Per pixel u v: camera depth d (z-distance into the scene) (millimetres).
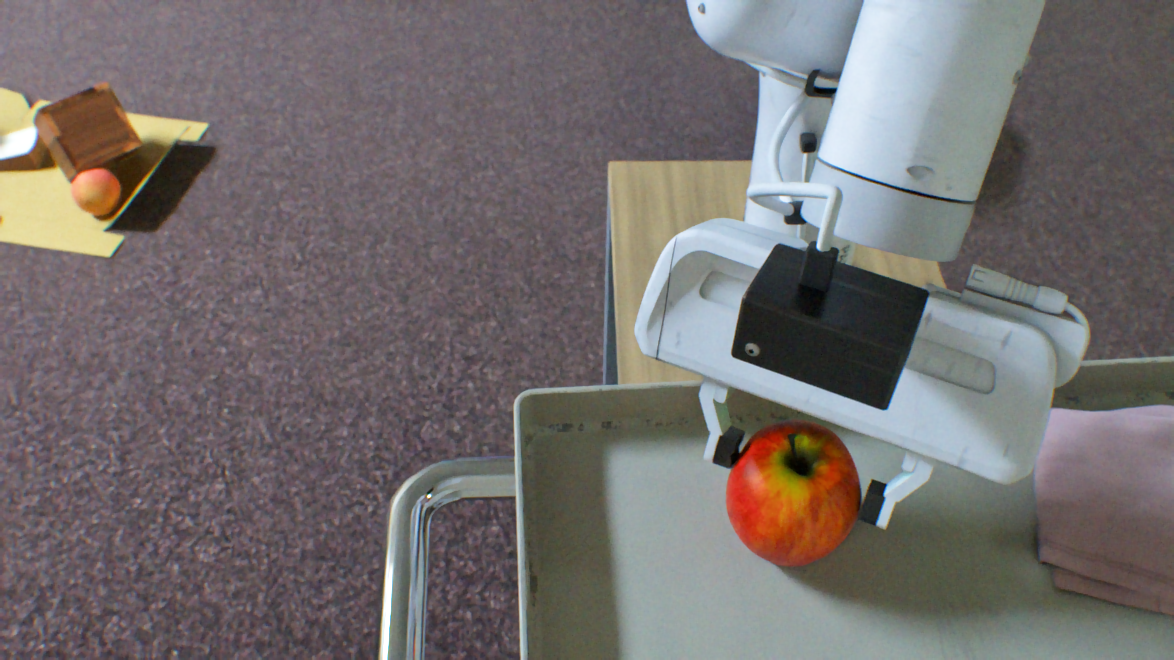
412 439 1650
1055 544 563
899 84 451
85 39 2403
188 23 2457
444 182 2079
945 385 489
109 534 1524
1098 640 537
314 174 2089
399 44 2412
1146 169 2147
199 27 2446
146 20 2463
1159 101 2311
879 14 456
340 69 2340
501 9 2524
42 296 1847
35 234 1951
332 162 2116
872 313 414
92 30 2430
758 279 425
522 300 1861
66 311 1823
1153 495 577
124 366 1741
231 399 1698
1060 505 575
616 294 955
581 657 526
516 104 2261
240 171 2091
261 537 1525
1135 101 2310
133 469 1602
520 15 2507
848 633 537
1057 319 479
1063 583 555
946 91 446
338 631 1428
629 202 1042
